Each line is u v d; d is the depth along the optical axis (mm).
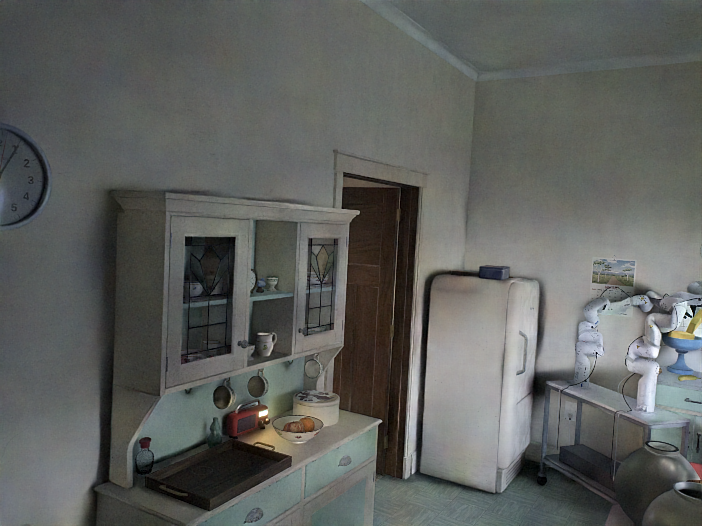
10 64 1705
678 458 2068
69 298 1914
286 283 2537
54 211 1849
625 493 2089
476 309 4077
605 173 4395
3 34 1684
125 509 1957
